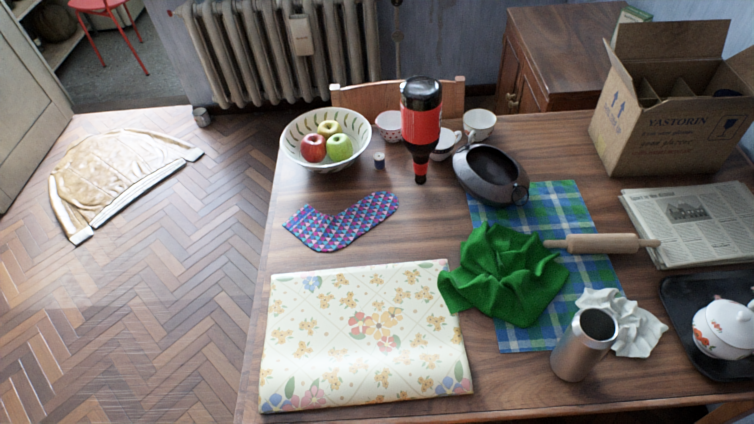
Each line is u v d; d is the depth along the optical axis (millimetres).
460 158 1021
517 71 1527
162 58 3043
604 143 1070
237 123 2500
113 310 1749
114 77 2921
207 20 1958
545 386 746
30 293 1825
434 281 891
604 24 1466
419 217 1006
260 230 1975
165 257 1908
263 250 1001
